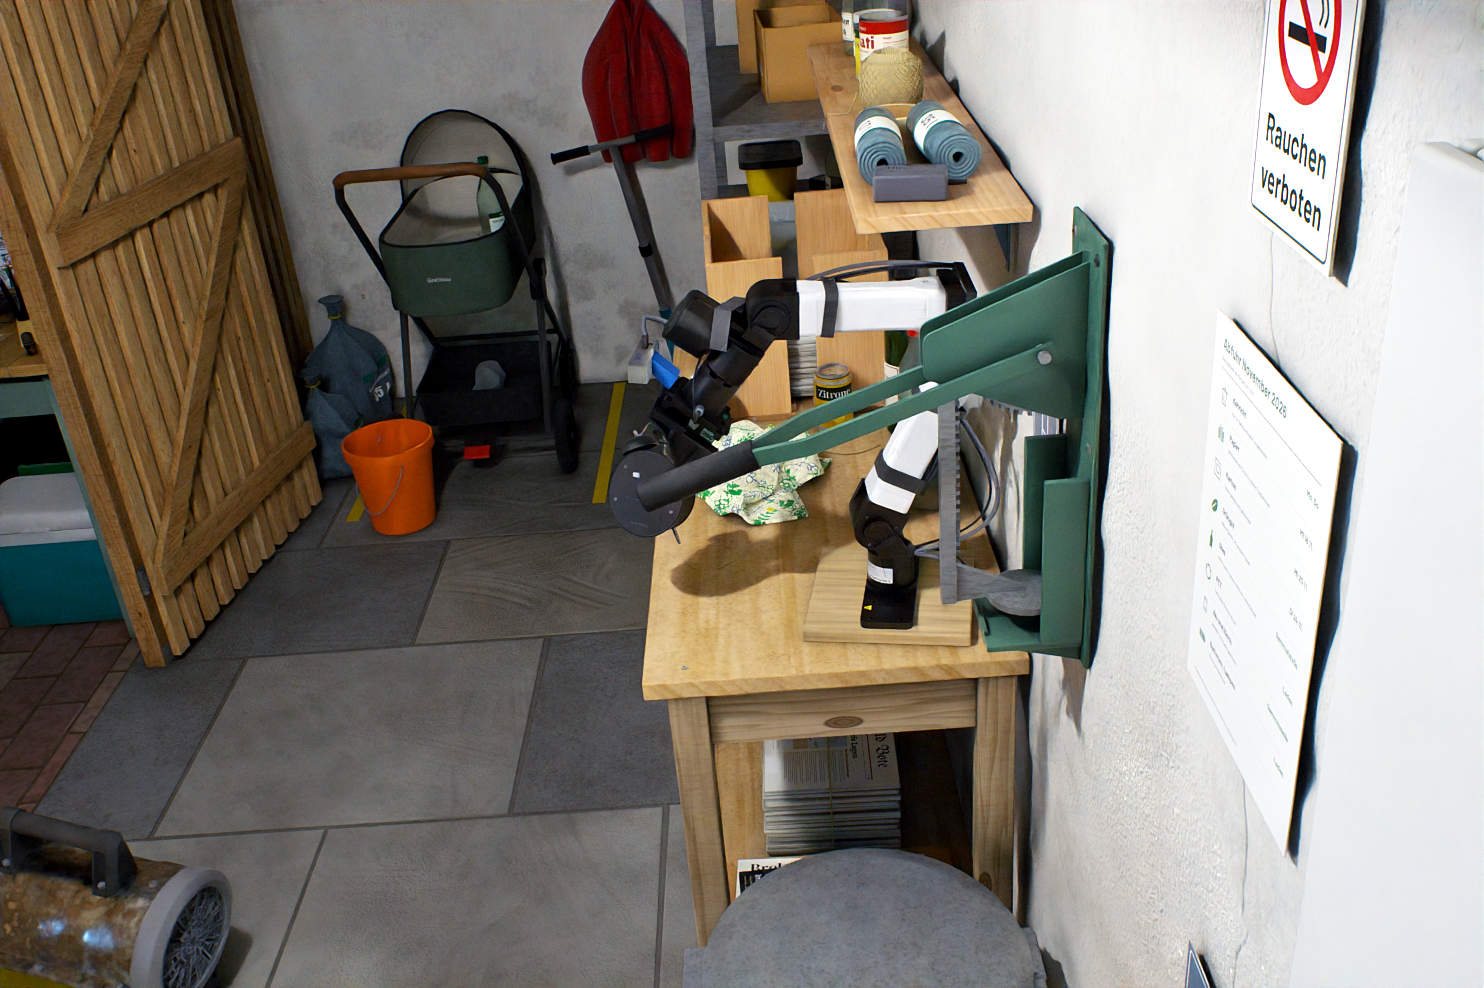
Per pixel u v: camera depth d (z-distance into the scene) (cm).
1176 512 108.1
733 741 183.6
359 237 388.4
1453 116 60.3
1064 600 139.4
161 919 225.5
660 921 259.5
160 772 310.7
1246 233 88.1
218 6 414.4
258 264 382.5
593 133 452.5
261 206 442.4
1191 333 100.6
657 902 263.6
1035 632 144.1
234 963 257.6
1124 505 125.7
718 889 193.9
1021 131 160.4
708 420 173.5
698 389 172.7
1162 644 116.1
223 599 367.9
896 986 162.1
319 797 298.7
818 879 179.1
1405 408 43.8
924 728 183.1
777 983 164.1
